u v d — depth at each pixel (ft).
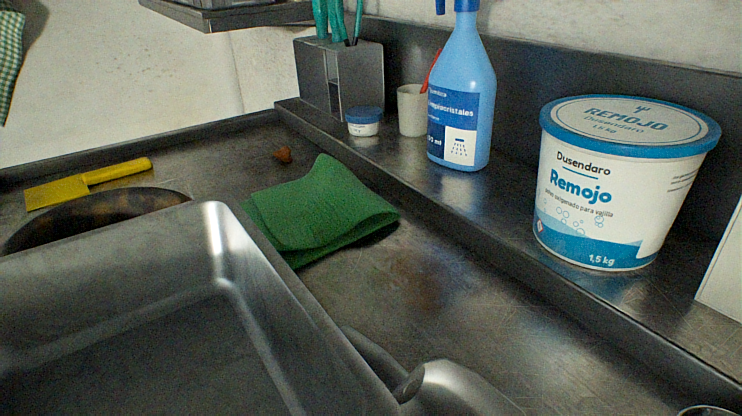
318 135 2.638
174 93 5.679
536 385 1.178
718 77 1.348
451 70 1.857
